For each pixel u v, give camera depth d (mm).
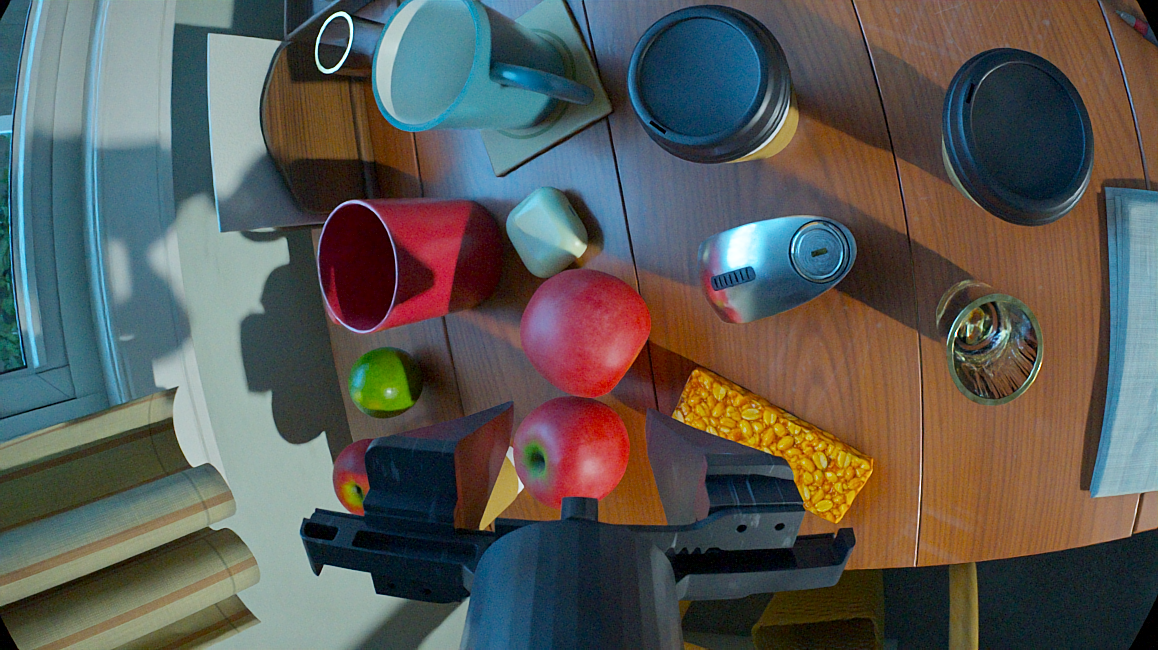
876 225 266
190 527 292
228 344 489
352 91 426
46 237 364
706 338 325
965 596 463
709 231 314
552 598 115
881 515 284
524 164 368
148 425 353
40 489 260
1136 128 170
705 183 310
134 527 256
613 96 328
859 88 256
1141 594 617
